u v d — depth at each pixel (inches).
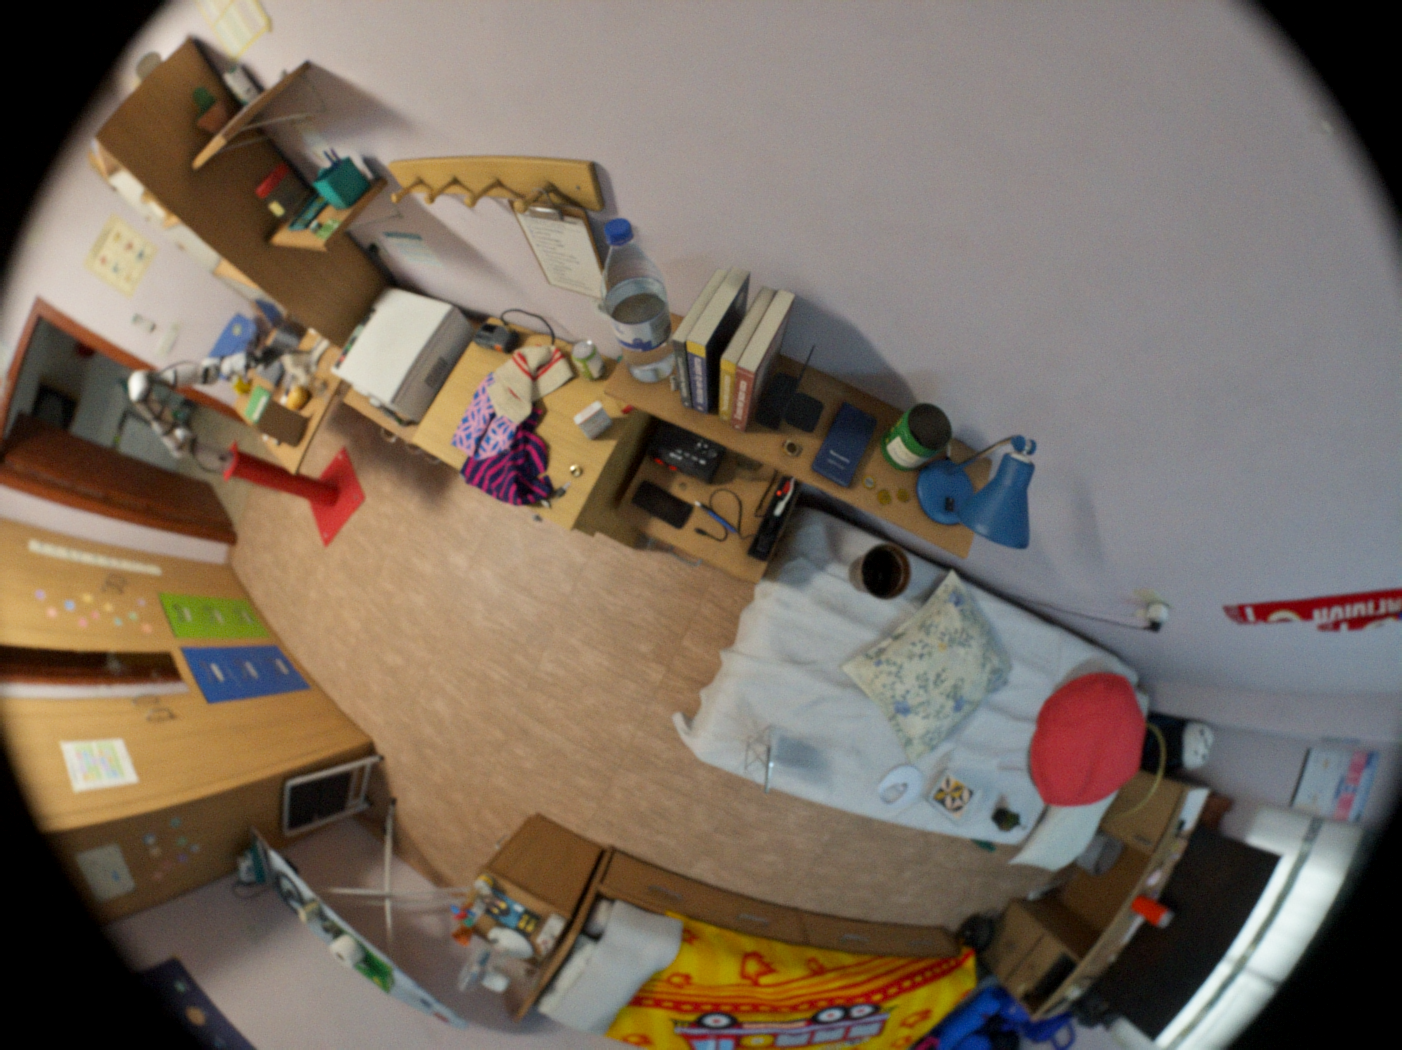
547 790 58.23
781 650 46.58
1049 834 36.29
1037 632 46.58
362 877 39.27
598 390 40.00
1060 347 14.97
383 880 42.16
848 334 23.25
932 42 6.18
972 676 41.02
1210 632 25.02
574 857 49.75
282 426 36.73
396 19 6.68
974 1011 30.50
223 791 21.09
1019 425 21.95
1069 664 45.29
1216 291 6.48
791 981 33.69
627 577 65.87
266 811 28.84
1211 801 25.49
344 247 31.98
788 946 40.91
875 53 7.49
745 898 52.59
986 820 40.99
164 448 64.08
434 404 40.04
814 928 47.10
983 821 40.98
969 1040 25.07
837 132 11.37
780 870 55.08
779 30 7.81
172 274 25.15
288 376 39.49
